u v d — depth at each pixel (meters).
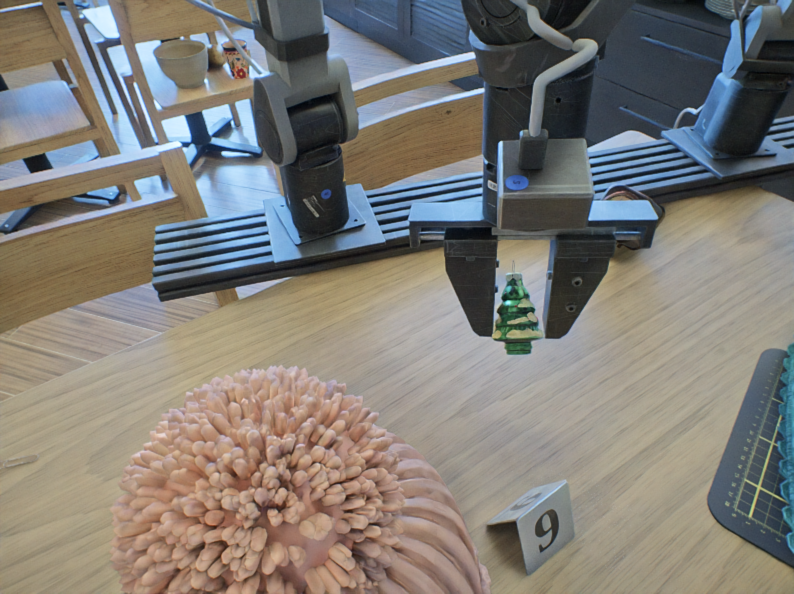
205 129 2.234
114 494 0.435
